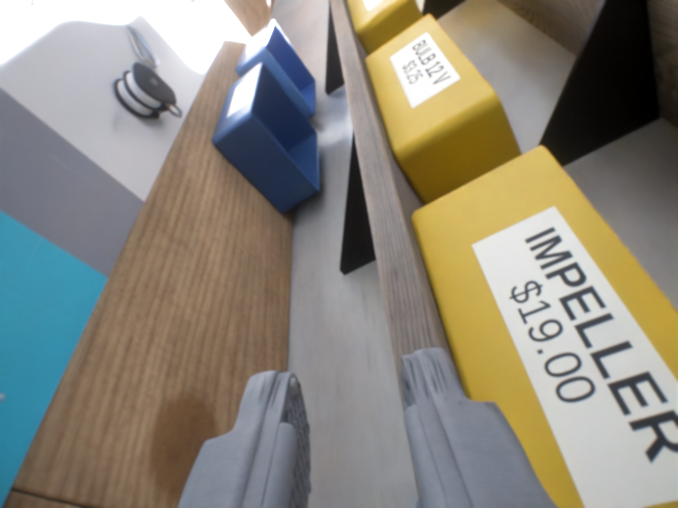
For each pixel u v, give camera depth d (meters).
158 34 0.574
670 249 0.322
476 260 0.182
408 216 0.227
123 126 0.425
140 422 0.297
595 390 0.128
